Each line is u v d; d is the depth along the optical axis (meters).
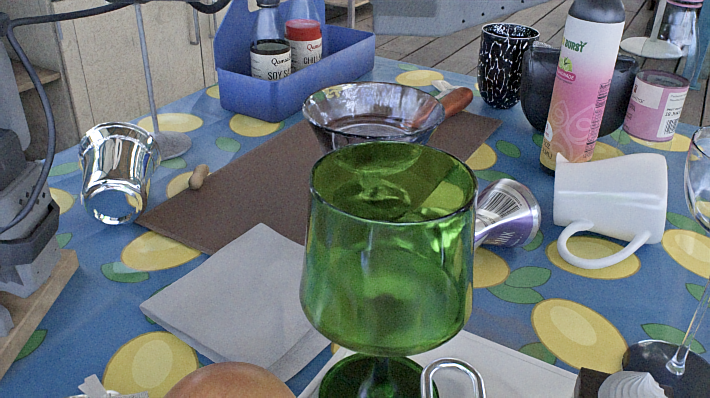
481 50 0.754
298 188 0.588
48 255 0.394
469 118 0.746
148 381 0.380
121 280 0.466
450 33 0.294
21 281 0.384
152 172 0.556
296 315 0.431
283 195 0.576
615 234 0.510
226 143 0.677
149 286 0.461
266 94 0.703
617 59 0.662
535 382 0.385
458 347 0.410
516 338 0.423
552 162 0.620
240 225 0.530
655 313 0.448
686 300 0.462
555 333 0.428
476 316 0.442
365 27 3.805
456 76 0.887
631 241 0.490
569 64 0.568
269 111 0.713
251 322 0.424
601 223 0.507
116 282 0.463
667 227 0.551
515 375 0.389
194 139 0.684
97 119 1.806
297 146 0.667
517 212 0.466
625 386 0.303
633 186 0.486
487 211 0.467
